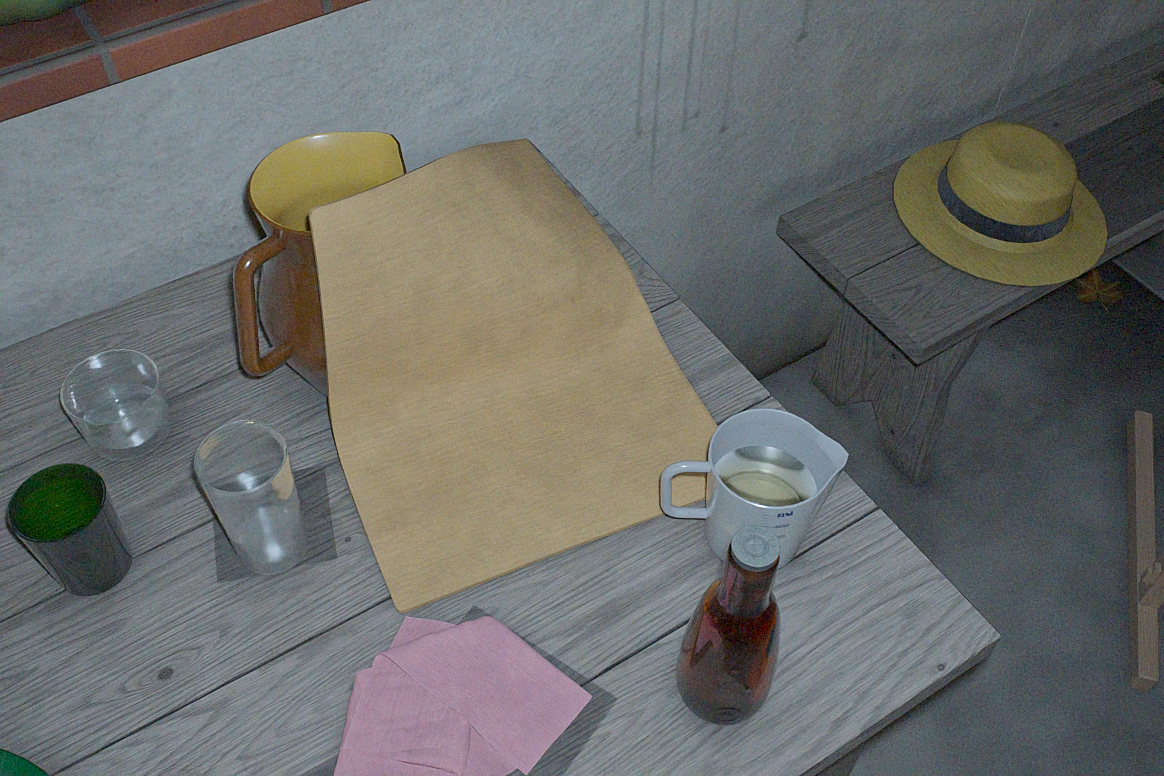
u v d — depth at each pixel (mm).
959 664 883
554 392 1041
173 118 1051
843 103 1621
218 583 919
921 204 1647
